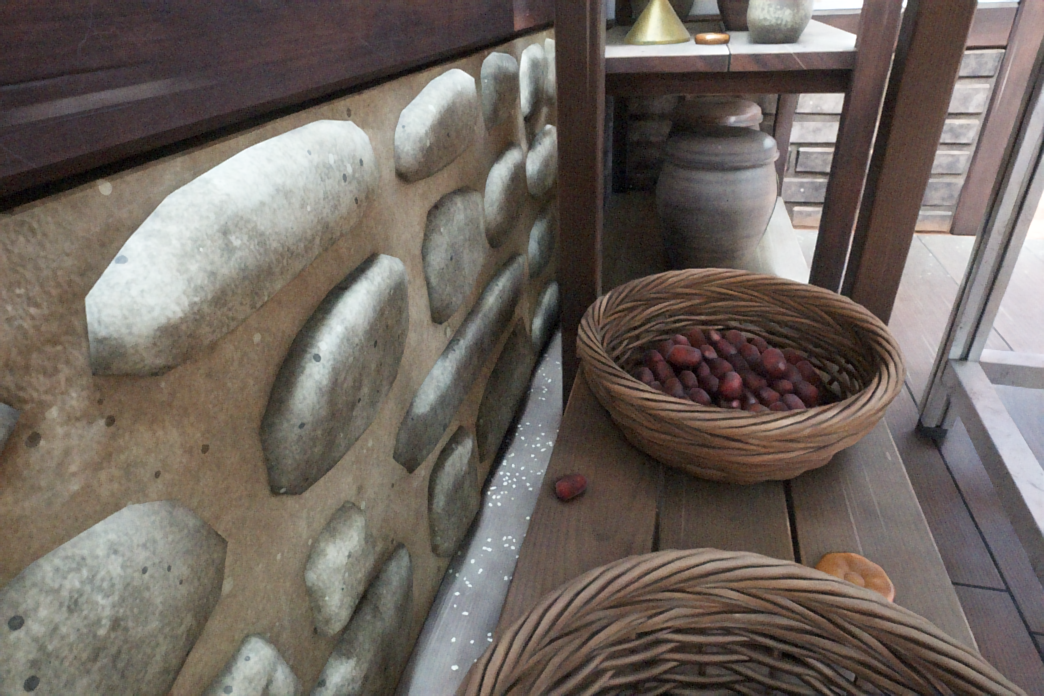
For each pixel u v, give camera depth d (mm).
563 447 600
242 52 336
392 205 532
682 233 1103
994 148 1467
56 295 247
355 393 459
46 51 234
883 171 704
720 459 493
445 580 737
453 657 650
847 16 1412
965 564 714
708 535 495
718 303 708
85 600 258
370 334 469
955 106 1446
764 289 683
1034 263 1415
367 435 521
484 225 785
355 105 459
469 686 294
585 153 780
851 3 1410
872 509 508
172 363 290
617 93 907
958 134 1472
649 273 1189
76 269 254
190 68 302
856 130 815
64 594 250
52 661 243
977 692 284
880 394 482
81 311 258
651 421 499
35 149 233
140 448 293
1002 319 1201
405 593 583
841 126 832
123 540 279
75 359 257
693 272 701
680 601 360
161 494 308
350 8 438
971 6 610
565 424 631
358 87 488
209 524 343
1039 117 682
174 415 312
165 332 280
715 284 700
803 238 1624
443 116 575
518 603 449
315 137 399
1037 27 1335
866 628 322
